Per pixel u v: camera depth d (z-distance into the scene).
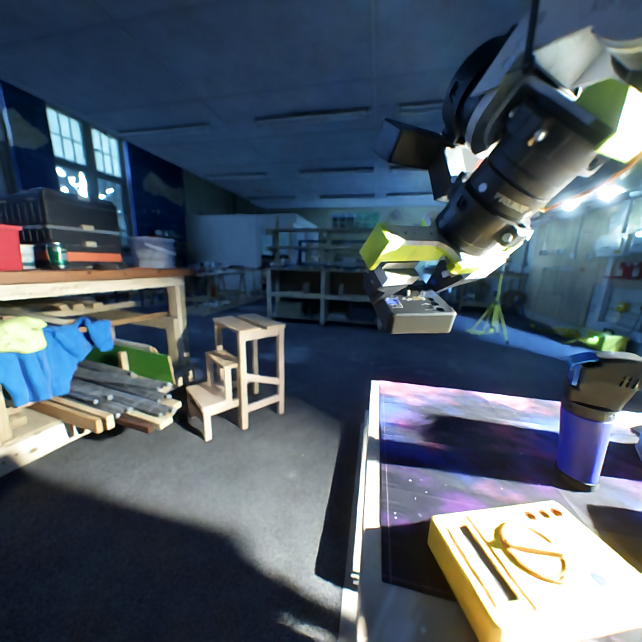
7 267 1.056
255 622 0.747
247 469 1.293
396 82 3.214
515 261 6.150
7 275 1.037
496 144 0.191
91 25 2.538
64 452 1.371
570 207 3.877
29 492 1.135
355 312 4.171
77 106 3.924
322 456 1.393
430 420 0.402
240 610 0.772
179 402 1.435
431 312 0.262
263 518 1.049
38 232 1.256
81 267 1.364
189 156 5.726
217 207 10.374
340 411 1.820
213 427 1.608
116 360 1.857
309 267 4.275
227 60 2.935
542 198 0.182
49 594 0.796
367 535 0.230
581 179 4.286
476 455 0.330
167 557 0.903
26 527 0.989
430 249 0.228
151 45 2.757
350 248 4.007
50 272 1.157
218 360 1.572
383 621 0.175
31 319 1.277
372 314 4.118
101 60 2.988
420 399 0.464
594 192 3.435
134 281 1.592
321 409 1.838
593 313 3.854
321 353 2.966
